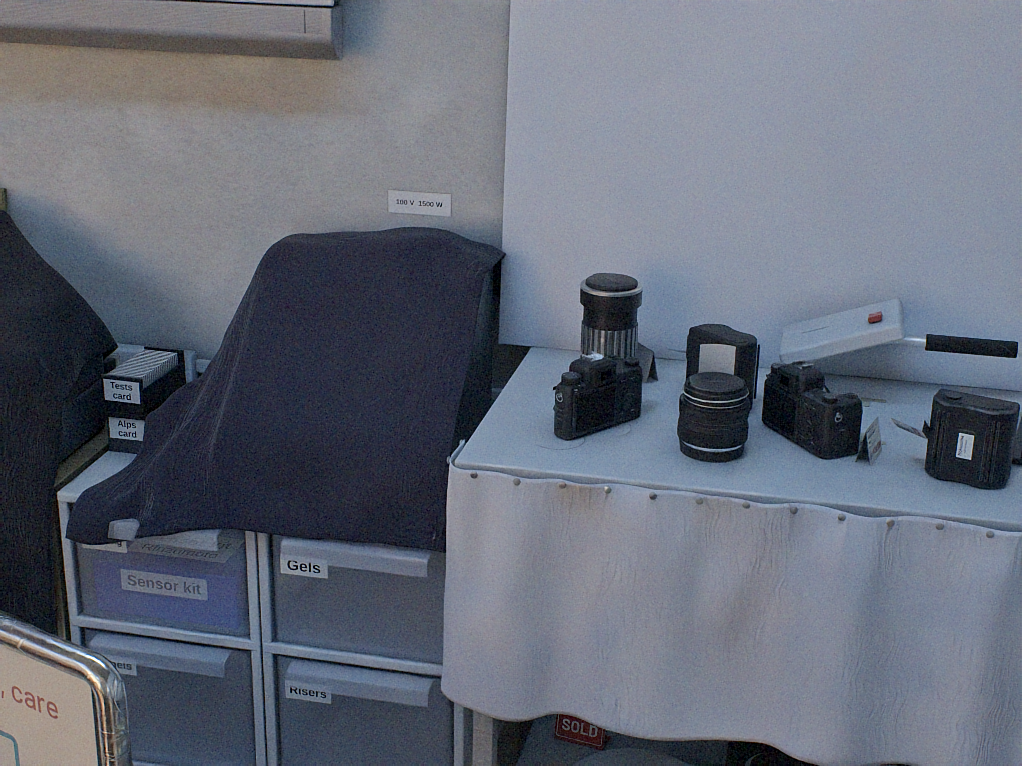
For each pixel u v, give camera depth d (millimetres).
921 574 1605
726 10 1880
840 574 1602
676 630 1684
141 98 2109
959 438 1632
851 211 1910
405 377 1880
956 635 1607
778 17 1868
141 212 2169
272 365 1915
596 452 1714
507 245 2021
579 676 1747
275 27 1932
